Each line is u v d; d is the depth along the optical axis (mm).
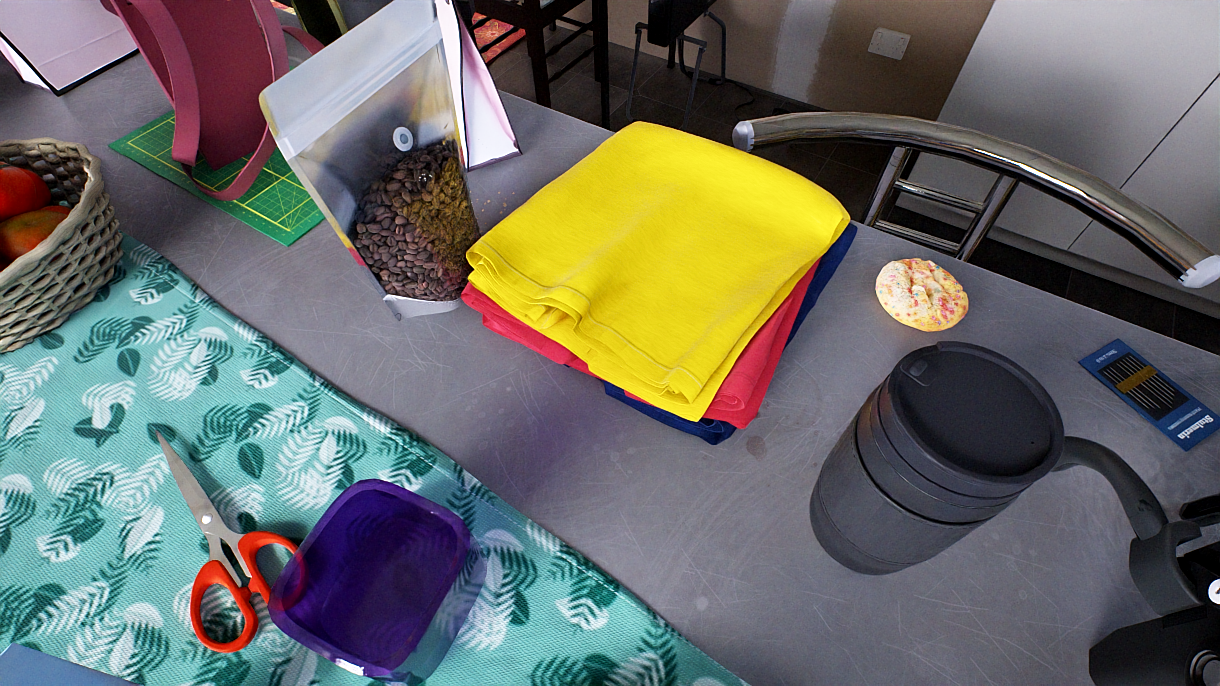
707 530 400
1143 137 1399
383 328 504
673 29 1874
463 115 572
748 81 2344
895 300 499
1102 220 570
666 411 448
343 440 441
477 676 349
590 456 433
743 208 549
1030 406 273
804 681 347
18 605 375
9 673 212
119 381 474
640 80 2382
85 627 367
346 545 395
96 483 423
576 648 358
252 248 563
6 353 491
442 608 372
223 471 427
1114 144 1440
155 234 575
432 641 361
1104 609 369
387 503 412
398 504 412
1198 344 1591
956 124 1603
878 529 314
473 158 616
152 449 438
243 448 438
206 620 369
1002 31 1402
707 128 2186
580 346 470
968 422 269
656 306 485
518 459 432
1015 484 248
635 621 366
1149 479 419
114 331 504
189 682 349
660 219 536
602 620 367
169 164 635
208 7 512
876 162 2060
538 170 628
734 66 2332
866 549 336
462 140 599
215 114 585
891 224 729
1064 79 1403
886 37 1936
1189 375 470
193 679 350
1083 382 467
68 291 493
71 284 492
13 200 477
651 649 357
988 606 370
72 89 728
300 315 514
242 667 353
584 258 510
